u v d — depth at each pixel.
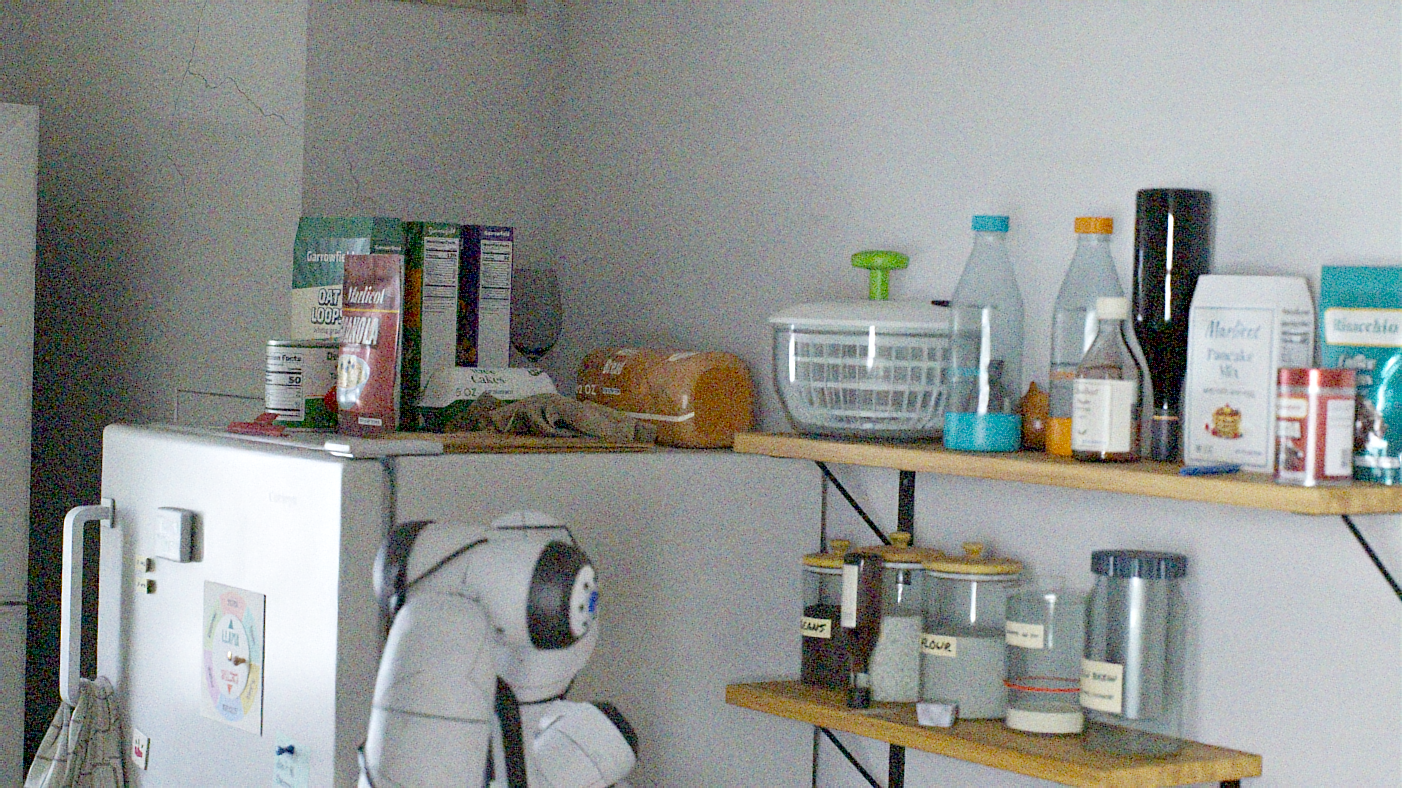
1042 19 3.140
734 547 3.320
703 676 3.301
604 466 3.200
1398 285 2.618
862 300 3.127
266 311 3.857
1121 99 3.031
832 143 3.467
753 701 3.198
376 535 3.025
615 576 3.218
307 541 3.074
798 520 3.376
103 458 3.565
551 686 2.677
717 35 3.679
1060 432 2.917
